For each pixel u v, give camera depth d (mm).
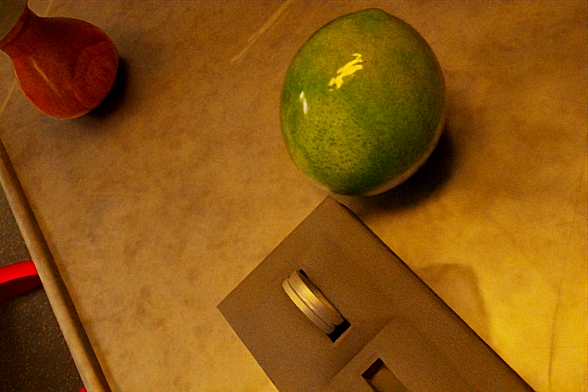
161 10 313
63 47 272
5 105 331
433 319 181
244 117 266
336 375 185
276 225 240
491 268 203
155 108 288
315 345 187
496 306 198
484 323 197
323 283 194
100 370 244
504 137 218
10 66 342
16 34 255
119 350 245
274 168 250
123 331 248
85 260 269
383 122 185
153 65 300
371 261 195
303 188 241
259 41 279
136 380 237
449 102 232
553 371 184
